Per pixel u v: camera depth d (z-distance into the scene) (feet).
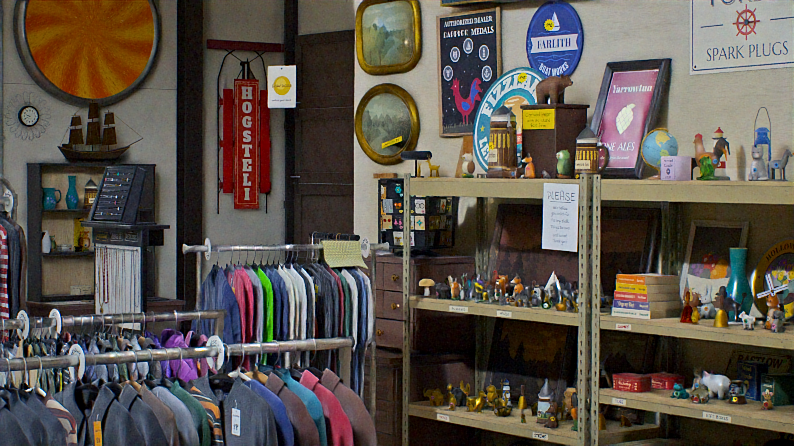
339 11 42.795
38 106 40.065
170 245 42.287
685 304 21.321
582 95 24.387
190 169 42.107
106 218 25.409
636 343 23.461
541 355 24.911
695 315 20.637
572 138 23.663
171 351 14.852
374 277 23.612
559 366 24.565
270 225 44.065
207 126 42.858
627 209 23.584
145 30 41.394
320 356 22.936
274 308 22.447
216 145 43.030
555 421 22.764
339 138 42.560
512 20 25.578
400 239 26.044
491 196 23.496
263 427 14.644
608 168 23.193
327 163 42.992
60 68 40.073
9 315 23.583
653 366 23.336
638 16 23.477
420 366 25.533
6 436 13.438
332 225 42.852
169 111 42.169
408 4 27.491
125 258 25.172
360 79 28.693
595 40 24.160
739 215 22.071
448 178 24.248
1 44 39.399
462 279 26.121
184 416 14.211
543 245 22.639
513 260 25.306
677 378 21.968
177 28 42.231
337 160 42.641
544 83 23.929
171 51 42.157
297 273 22.712
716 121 22.365
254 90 43.368
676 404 20.776
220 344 15.080
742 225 21.971
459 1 25.976
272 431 14.584
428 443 25.661
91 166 40.855
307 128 43.687
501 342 25.661
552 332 24.829
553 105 23.499
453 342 26.047
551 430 22.586
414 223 25.987
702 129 22.563
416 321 25.607
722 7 22.239
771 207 21.645
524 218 25.308
